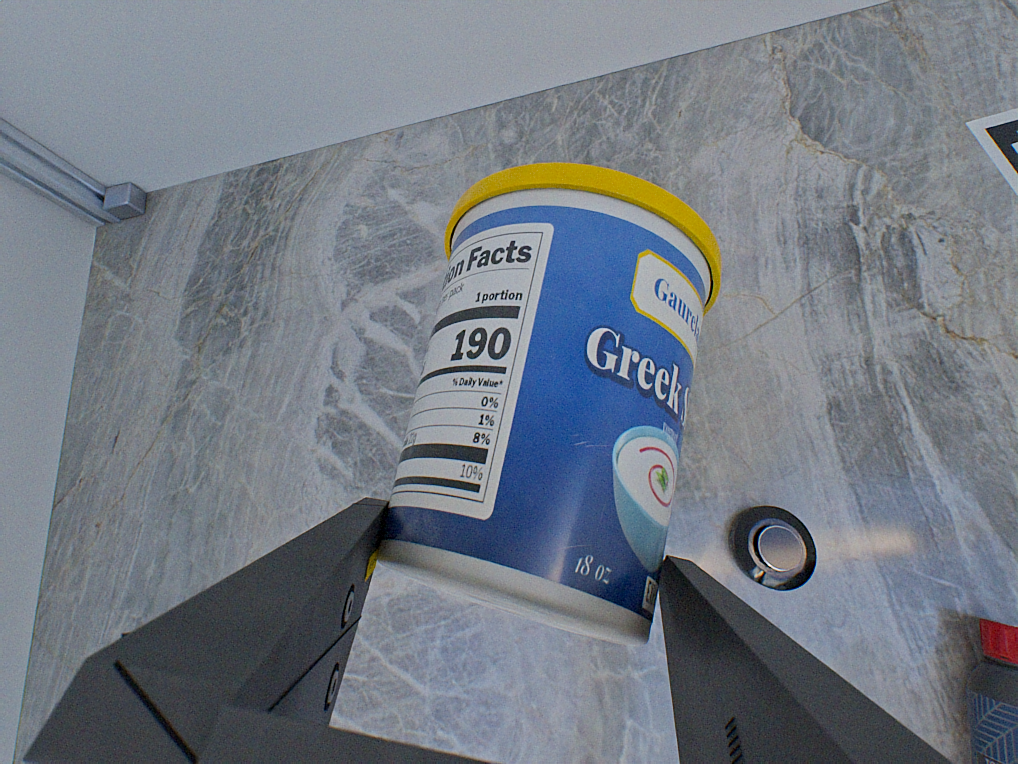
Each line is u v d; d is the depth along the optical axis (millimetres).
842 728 83
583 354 148
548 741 385
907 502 398
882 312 449
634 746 375
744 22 554
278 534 473
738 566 396
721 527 414
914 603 376
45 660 471
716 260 181
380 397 502
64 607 485
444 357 163
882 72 530
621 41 552
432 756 61
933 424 413
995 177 472
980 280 444
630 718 381
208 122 567
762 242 489
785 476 418
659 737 375
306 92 551
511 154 575
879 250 468
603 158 552
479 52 538
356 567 128
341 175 607
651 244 167
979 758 322
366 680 420
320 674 109
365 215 581
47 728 63
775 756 92
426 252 550
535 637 410
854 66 538
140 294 598
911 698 358
